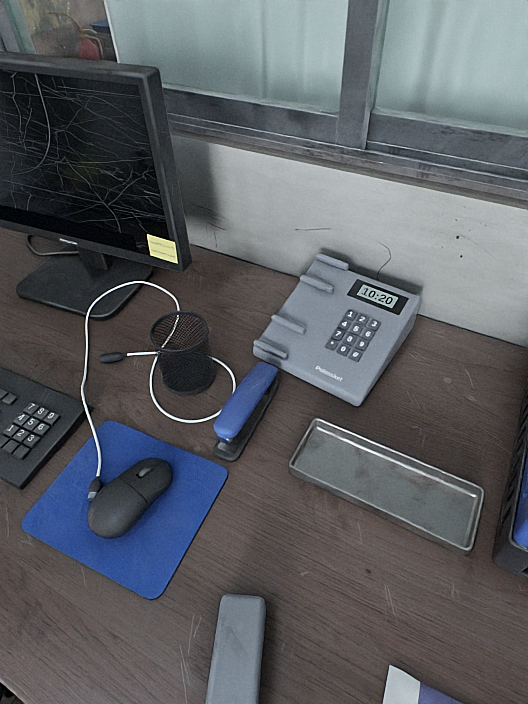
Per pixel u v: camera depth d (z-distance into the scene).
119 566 0.505
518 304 0.685
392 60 0.625
